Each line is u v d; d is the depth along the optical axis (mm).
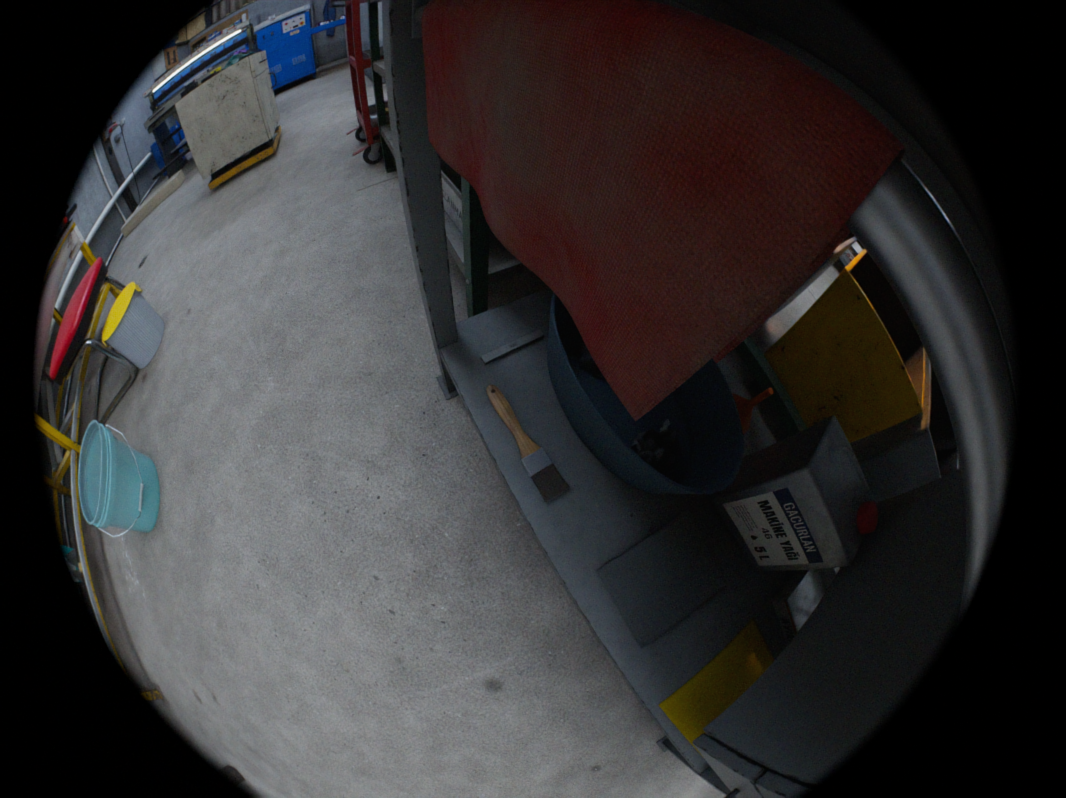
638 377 112
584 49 57
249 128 940
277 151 1267
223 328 744
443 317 499
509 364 569
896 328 514
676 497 499
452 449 695
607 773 358
